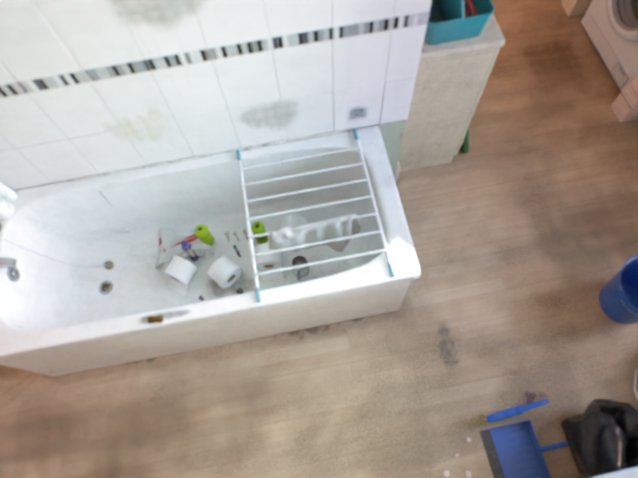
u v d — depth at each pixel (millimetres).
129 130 1770
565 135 2646
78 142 1774
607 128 2655
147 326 1718
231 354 2225
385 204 1881
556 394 2102
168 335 1921
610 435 1778
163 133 1824
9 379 2212
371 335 2237
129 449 2073
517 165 2579
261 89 1706
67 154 1827
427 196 2522
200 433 2090
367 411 2103
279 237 1833
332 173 2175
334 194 2315
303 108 1846
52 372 2129
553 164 2574
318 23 1485
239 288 2185
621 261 2339
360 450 2040
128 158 1924
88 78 1509
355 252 2231
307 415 2105
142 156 1930
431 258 2381
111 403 2154
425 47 1803
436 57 1822
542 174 2551
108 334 1712
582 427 1901
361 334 2241
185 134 1855
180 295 2189
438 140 2368
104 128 1735
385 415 2093
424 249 2402
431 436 2052
